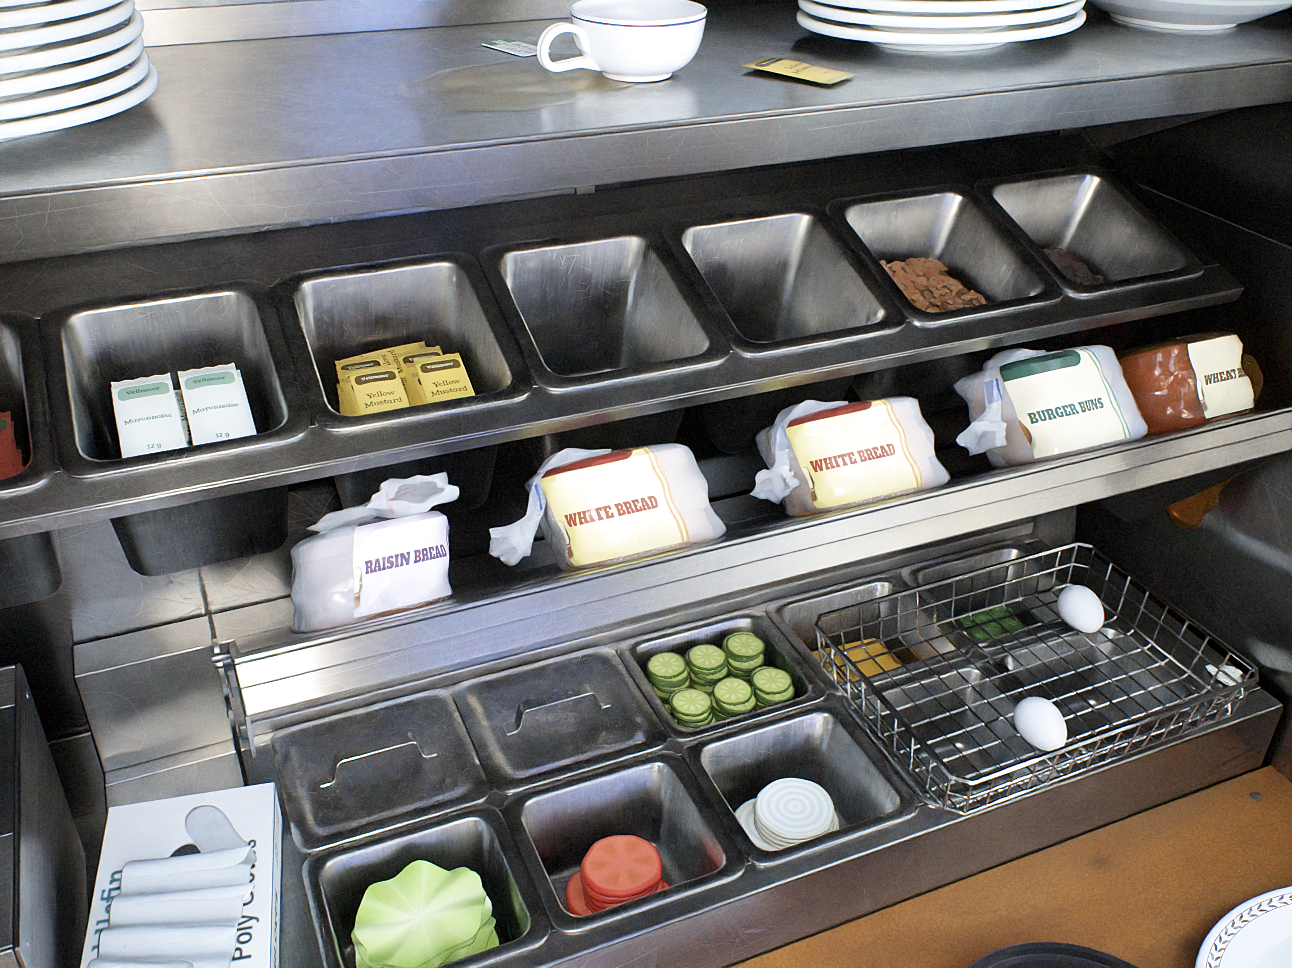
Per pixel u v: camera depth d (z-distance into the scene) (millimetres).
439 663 822
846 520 911
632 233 1033
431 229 1010
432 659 821
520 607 822
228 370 891
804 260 1113
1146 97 872
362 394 906
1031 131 846
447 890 1019
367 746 1116
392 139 690
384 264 962
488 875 1095
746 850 1048
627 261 1048
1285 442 1092
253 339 943
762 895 1020
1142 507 1285
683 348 1002
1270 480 1195
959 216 1155
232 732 1153
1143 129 1184
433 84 795
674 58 791
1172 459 1048
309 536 1136
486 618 814
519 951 959
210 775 1117
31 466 783
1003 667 1260
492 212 1035
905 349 987
